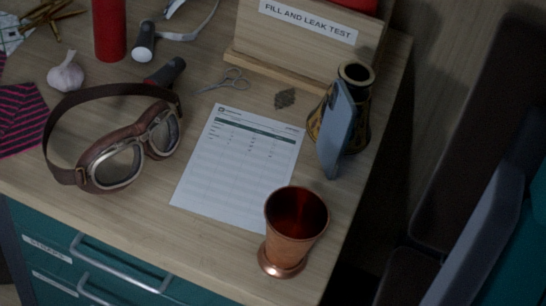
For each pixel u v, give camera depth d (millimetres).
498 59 991
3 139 971
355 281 1799
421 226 1255
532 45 944
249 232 884
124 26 1046
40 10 1102
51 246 1066
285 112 1031
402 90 1283
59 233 1017
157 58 1101
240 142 985
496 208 881
